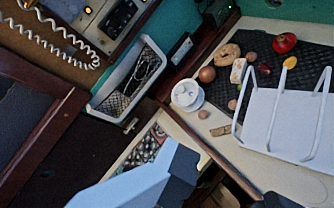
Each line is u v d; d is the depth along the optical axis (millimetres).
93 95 474
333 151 285
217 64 519
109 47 418
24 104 418
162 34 498
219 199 646
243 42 514
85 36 373
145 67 505
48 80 376
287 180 318
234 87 467
